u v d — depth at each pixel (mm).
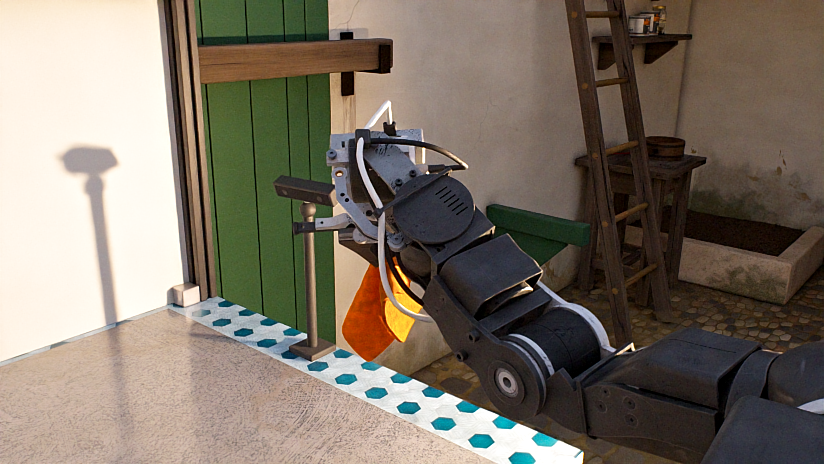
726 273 3609
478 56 2706
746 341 427
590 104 2836
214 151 1837
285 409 1082
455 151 2721
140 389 1133
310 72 1896
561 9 3088
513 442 1008
